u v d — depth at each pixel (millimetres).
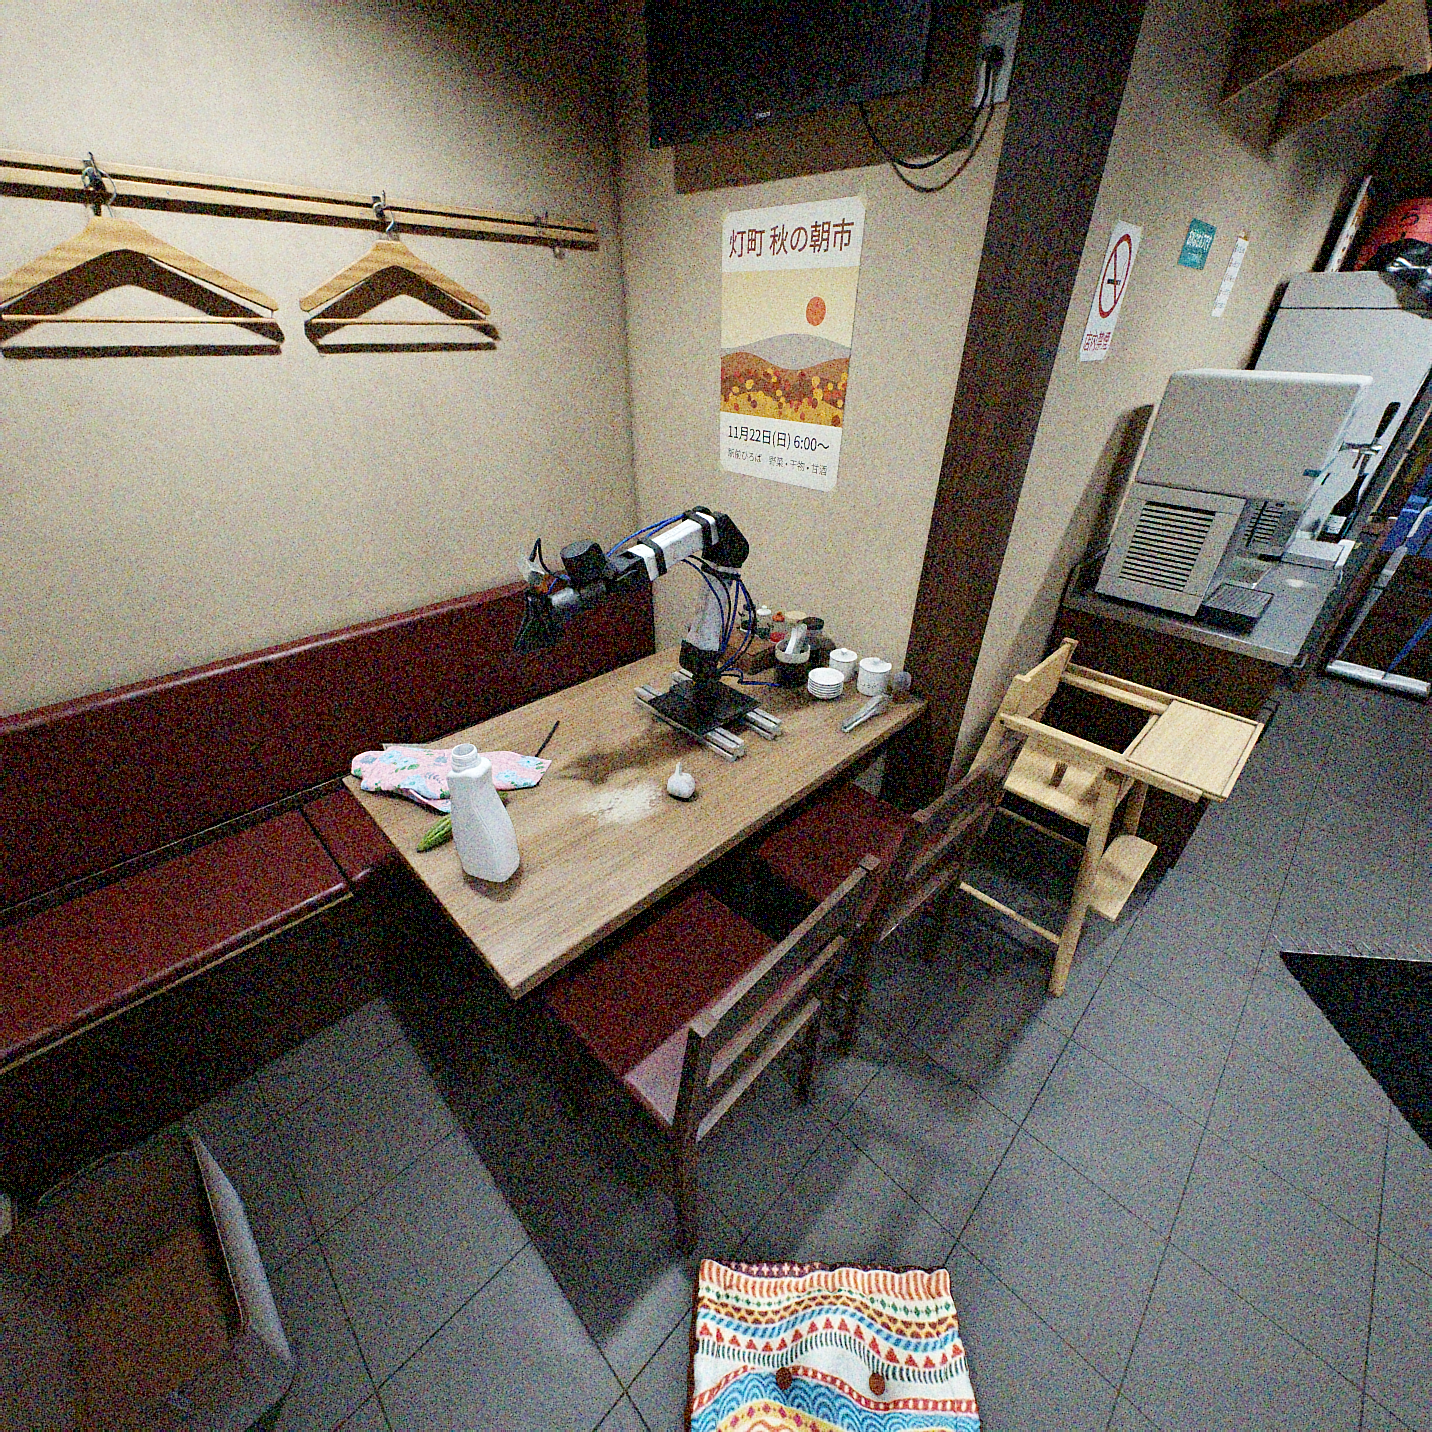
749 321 1617
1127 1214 1307
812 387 1561
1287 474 1532
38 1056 1193
